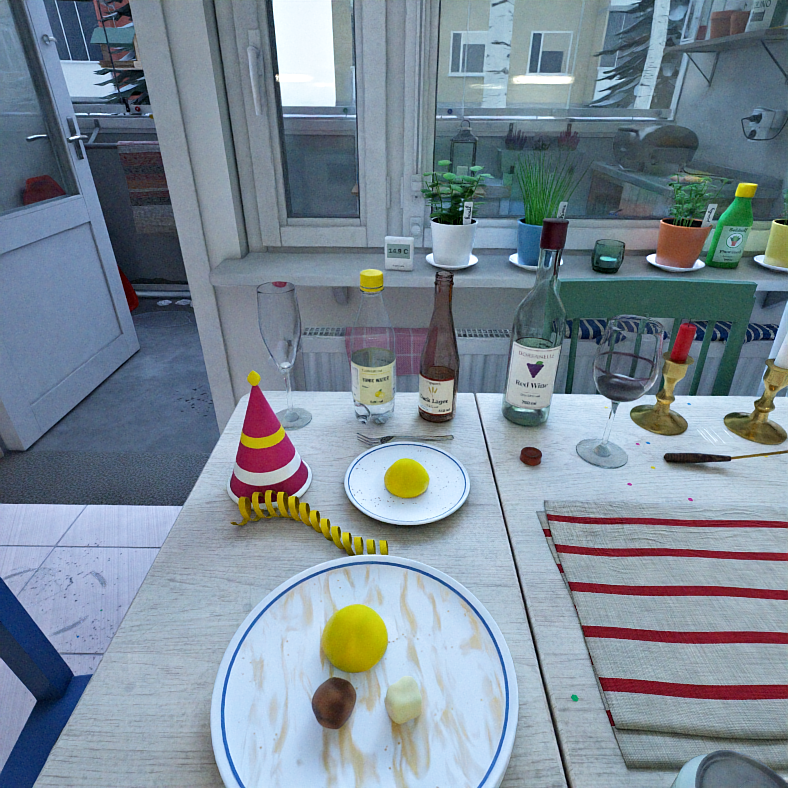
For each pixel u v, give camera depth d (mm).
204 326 1338
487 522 602
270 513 593
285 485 622
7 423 1843
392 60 1092
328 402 836
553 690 432
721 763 287
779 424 787
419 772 357
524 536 583
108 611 1331
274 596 468
